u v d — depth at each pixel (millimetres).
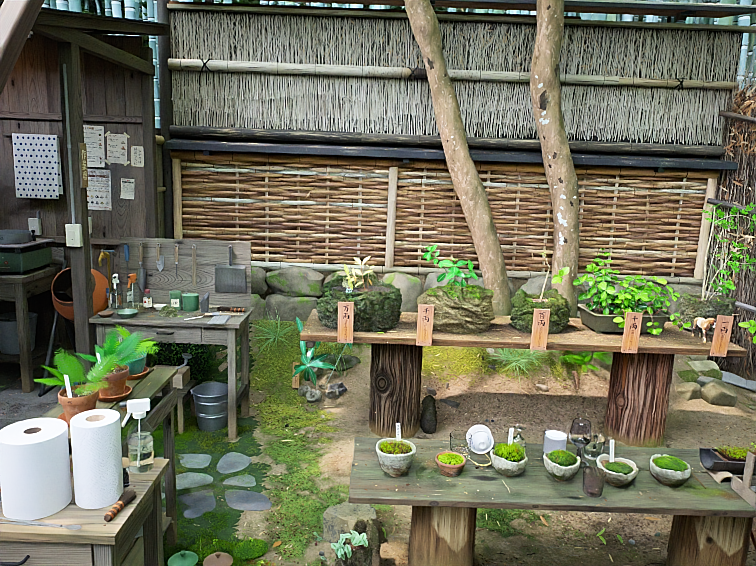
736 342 4798
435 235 4867
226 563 2401
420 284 4759
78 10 6838
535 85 4306
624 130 4737
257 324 4624
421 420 3877
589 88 4656
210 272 3832
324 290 3605
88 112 4420
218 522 2792
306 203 4797
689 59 4620
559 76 4297
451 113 4278
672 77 4652
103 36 4318
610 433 3827
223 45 4620
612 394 3804
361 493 2142
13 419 3792
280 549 2610
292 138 4670
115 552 1518
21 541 1486
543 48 4232
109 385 2139
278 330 4612
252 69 4577
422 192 4795
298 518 2853
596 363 4448
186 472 3226
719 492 2240
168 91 4645
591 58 4635
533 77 4315
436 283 4797
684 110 4672
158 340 3510
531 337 3432
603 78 4580
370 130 4727
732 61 4621
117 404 2134
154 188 4469
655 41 4593
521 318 3669
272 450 3521
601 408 4147
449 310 3518
